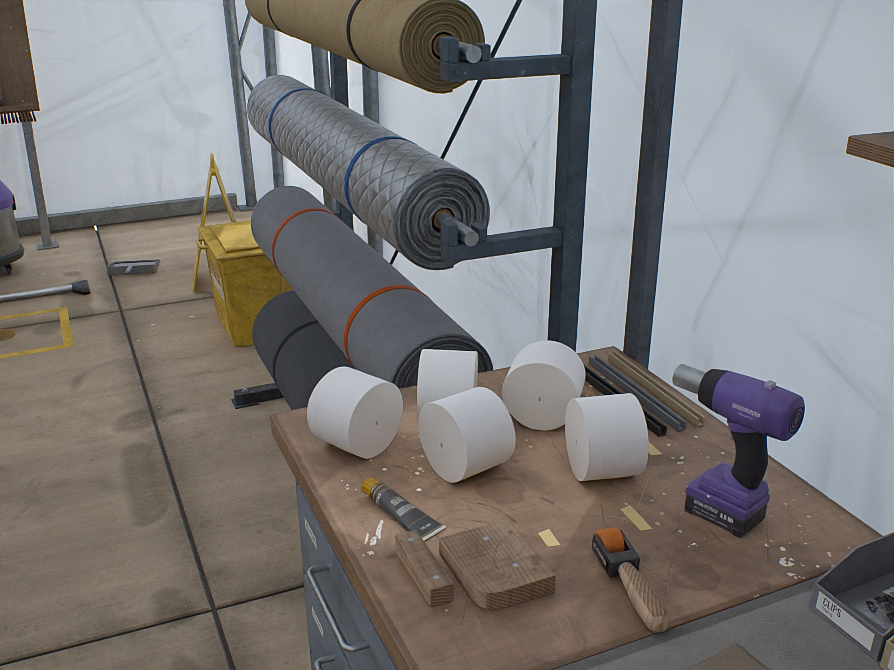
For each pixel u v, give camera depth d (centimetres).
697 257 227.5
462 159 344.8
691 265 230.3
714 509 138.1
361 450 153.3
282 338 314.5
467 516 141.2
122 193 570.5
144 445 332.6
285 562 272.7
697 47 214.6
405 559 129.2
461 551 128.6
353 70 442.0
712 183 217.7
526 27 286.4
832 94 179.8
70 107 539.6
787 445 209.0
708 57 211.6
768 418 127.2
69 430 341.9
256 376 382.7
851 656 113.7
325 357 291.6
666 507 143.3
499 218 324.7
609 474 145.9
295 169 574.3
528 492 147.1
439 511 142.4
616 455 143.4
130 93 550.3
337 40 217.0
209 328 426.8
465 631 118.4
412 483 149.4
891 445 180.8
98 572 267.6
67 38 524.8
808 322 196.4
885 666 111.2
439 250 201.1
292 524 289.9
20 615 250.4
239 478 313.4
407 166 200.1
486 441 144.7
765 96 196.8
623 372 185.6
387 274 245.7
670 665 112.8
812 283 193.6
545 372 160.0
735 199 211.3
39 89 529.0
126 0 529.9
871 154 96.8
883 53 167.0
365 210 211.1
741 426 132.2
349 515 141.4
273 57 569.4
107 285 476.3
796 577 127.8
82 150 551.4
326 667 171.1
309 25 234.6
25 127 502.9
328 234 276.2
